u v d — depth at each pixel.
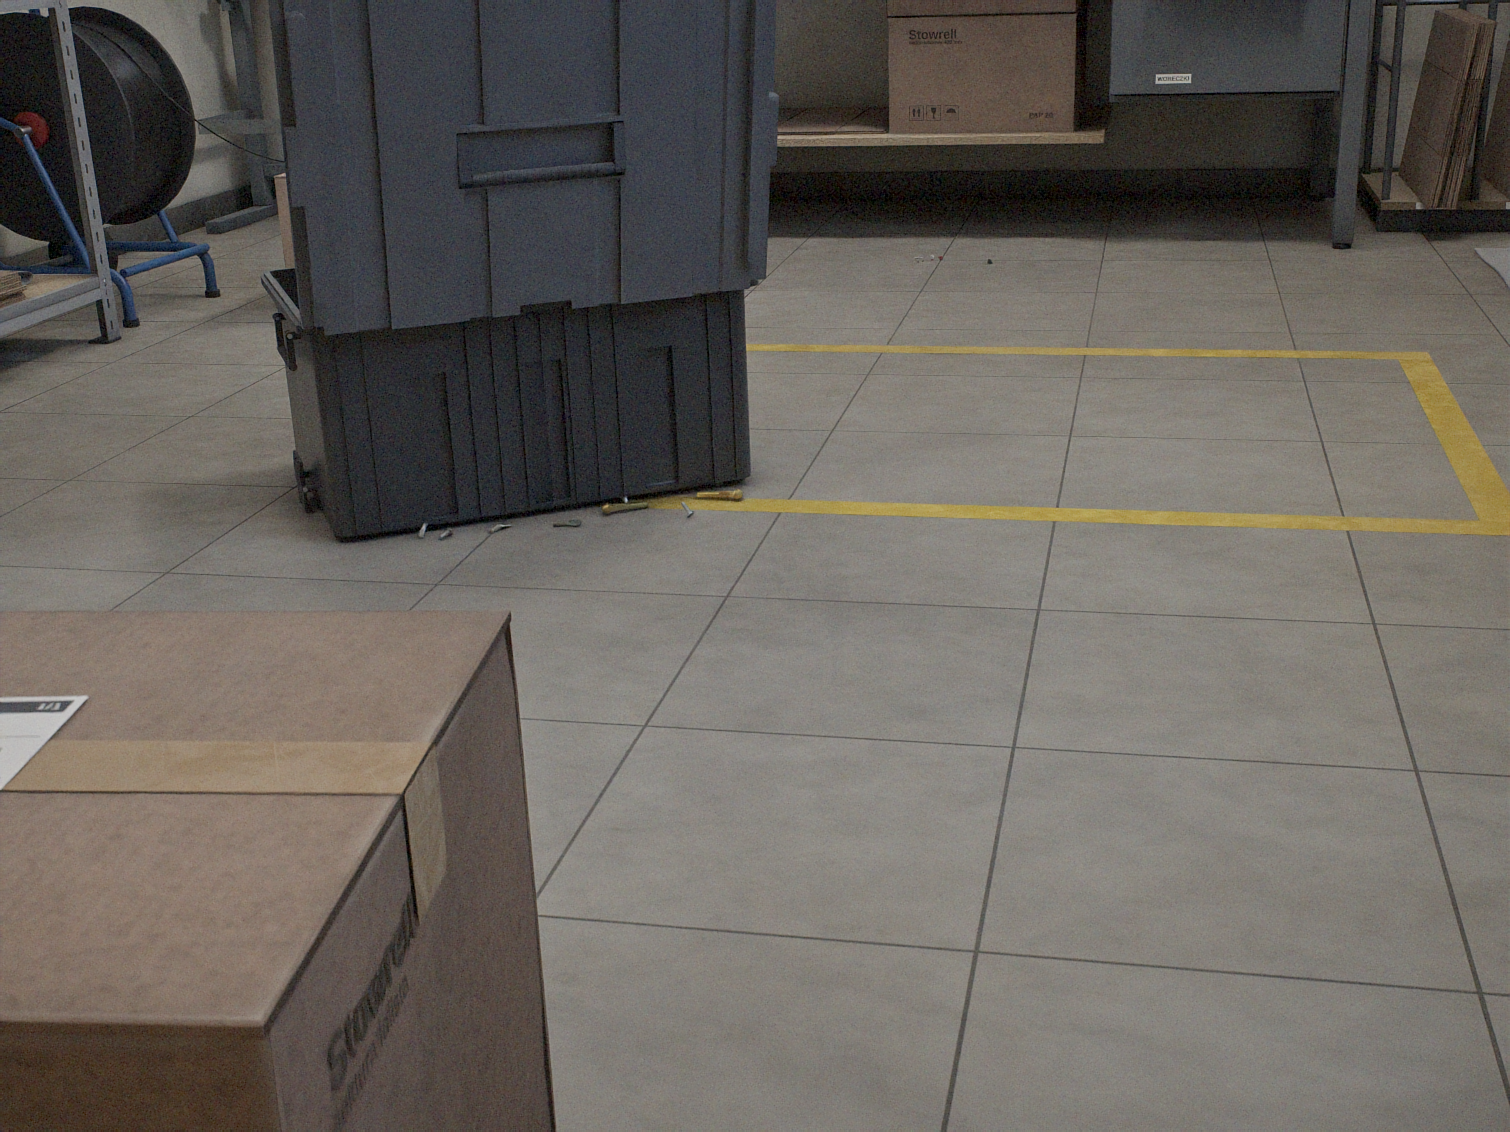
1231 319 3.109
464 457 2.149
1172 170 4.382
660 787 1.505
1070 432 2.477
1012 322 3.150
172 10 4.368
